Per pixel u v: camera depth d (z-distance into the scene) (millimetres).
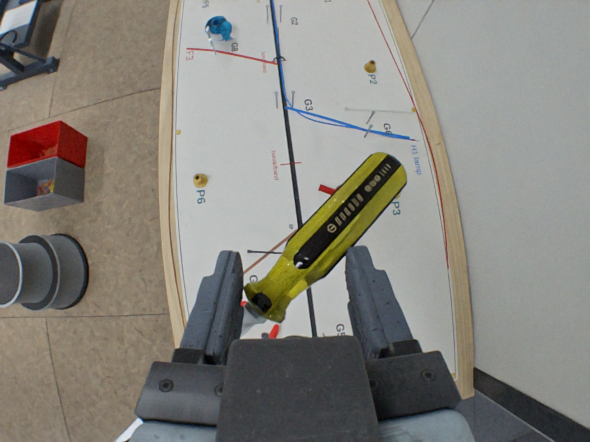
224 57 505
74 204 1281
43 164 1109
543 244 296
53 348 1168
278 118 492
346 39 525
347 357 59
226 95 493
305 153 485
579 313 239
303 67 509
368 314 111
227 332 107
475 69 372
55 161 1116
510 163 342
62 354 1168
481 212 426
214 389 71
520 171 325
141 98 1383
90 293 1228
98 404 1145
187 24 514
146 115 1371
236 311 139
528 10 243
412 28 524
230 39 509
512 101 314
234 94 494
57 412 1114
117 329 1214
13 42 1184
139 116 1368
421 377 73
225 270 137
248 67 504
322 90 504
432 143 503
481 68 358
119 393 1165
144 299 1245
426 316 458
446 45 428
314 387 52
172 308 439
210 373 76
